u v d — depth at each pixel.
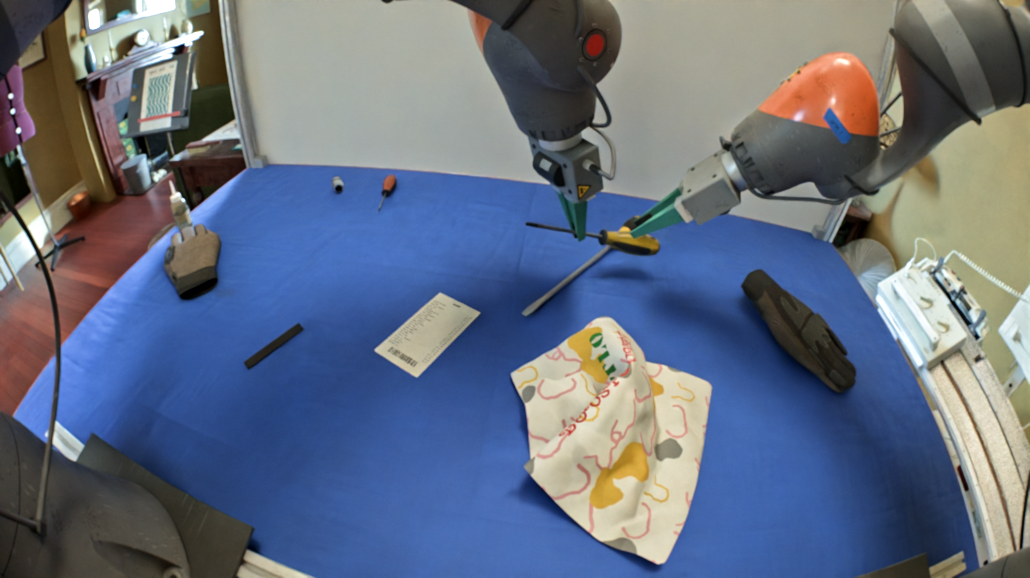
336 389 0.459
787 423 0.440
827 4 0.518
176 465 0.344
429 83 0.790
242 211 0.768
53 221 2.010
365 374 0.481
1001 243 0.655
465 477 0.390
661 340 0.551
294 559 0.299
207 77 3.710
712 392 0.482
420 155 0.901
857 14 0.504
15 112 1.113
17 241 1.620
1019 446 0.310
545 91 0.381
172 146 1.378
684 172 0.829
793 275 0.698
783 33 0.590
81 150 2.103
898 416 0.428
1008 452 0.333
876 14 0.485
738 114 0.722
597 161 0.472
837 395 0.470
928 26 0.171
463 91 0.794
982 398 0.459
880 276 1.262
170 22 2.531
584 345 0.471
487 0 0.271
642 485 0.372
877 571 0.236
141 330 0.489
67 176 2.099
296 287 0.594
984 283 0.743
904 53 0.213
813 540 0.313
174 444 0.364
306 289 0.592
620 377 0.392
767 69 0.646
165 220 2.181
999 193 0.647
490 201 0.824
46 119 1.691
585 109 0.414
